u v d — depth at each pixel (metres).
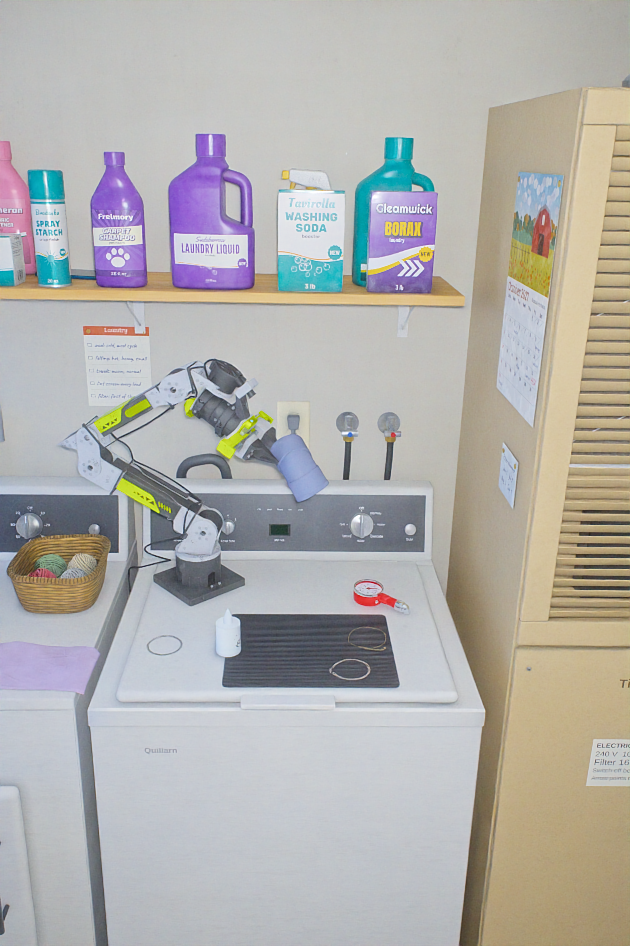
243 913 1.588
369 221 1.607
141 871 1.547
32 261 1.772
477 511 1.809
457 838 1.536
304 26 1.706
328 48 1.721
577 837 1.665
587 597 1.548
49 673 1.504
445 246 1.865
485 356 1.751
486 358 1.742
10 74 1.726
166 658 1.513
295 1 1.690
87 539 1.838
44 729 1.461
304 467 1.585
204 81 1.737
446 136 1.785
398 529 1.946
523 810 1.638
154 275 1.811
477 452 1.814
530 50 1.731
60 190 1.582
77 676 1.494
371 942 1.621
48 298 1.611
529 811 1.639
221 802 1.495
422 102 1.760
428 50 1.726
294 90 1.747
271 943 1.617
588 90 1.185
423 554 1.954
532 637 1.498
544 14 1.708
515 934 1.752
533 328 1.403
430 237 1.606
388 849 1.541
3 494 1.900
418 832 1.529
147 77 1.733
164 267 1.868
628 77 1.458
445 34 1.717
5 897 1.546
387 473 2.004
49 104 1.747
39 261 1.614
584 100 1.196
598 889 1.713
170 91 1.743
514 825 1.651
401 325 1.921
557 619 1.495
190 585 1.729
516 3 1.700
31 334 1.914
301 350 1.940
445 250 1.868
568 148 1.249
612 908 1.732
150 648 1.543
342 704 1.438
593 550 1.445
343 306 1.907
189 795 1.488
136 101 1.748
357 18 1.703
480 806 1.760
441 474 2.057
